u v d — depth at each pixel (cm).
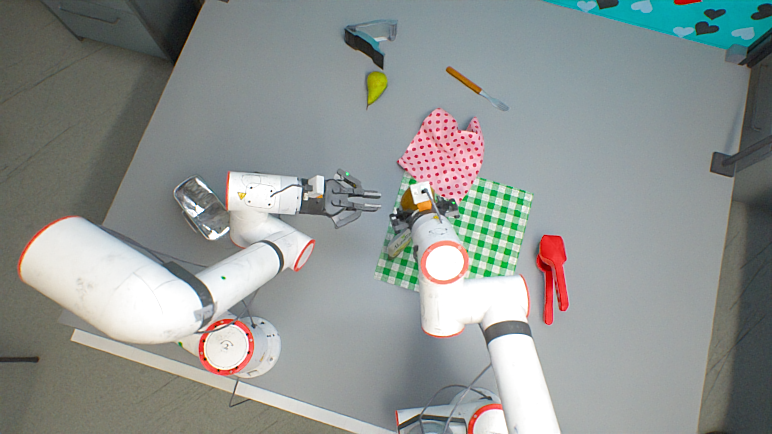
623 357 127.5
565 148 140.9
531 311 130.0
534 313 129.8
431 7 151.1
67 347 195.3
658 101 144.7
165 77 223.4
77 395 191.2
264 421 189.9
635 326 129.4
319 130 141.1
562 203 137.0
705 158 140.8
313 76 145.1
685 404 125.1
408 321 128.9
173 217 134.5
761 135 182.5
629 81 146.1
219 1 150.5
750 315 202.1
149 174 137.3
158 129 140.5
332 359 126.4
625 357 127.5
